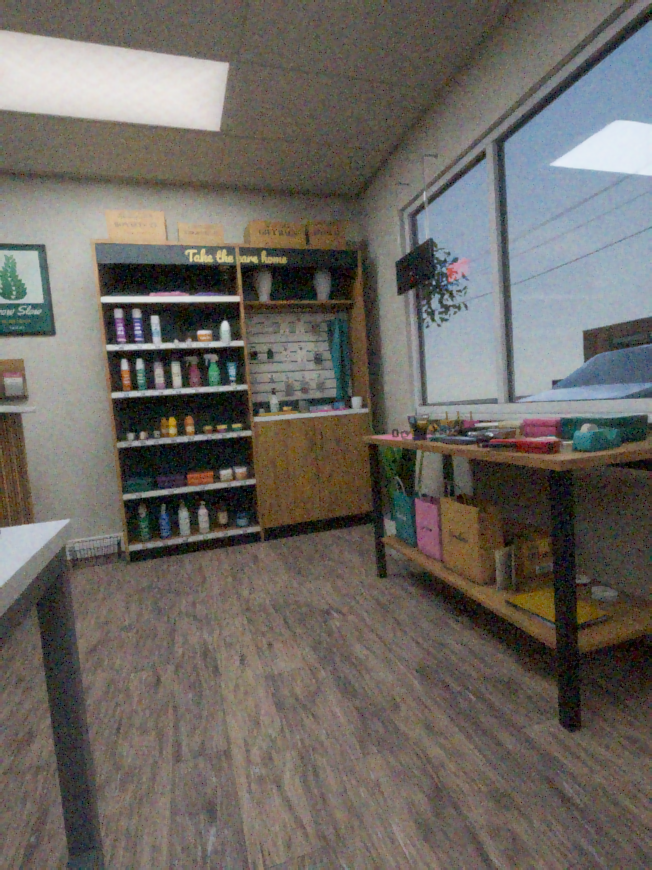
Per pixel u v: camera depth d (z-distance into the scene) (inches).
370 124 109.68
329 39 83.14
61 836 42.28
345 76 93.25
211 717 57.19
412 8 77.86
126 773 49.20
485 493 98.85
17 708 62.03
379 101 101.48
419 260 107.33
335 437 135.08
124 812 44.34
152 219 118.51
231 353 137.31
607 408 70.28
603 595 61.25
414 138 112.01
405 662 65.88
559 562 49.18
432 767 46.91
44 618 29.70
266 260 126.57
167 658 71.89
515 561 72.11
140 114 99.80
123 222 116.88
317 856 38.58
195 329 133.88
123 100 95.01
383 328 138.32
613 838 38.20
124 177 125.42
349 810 42.70
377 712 55.79
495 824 40.22
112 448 129.76
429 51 87.87
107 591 101.98
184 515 124.97
